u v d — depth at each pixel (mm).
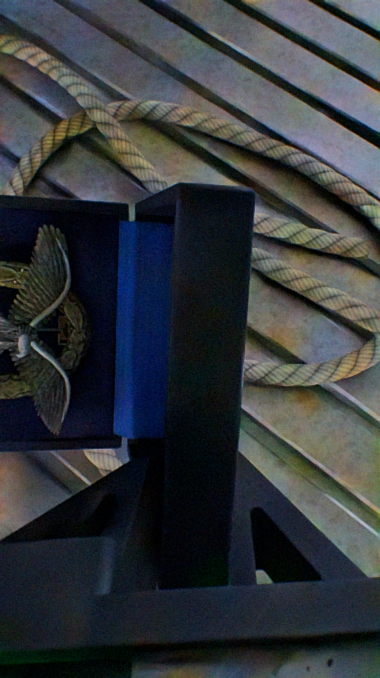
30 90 355
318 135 348
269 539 120
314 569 105
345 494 282
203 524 106
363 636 72
